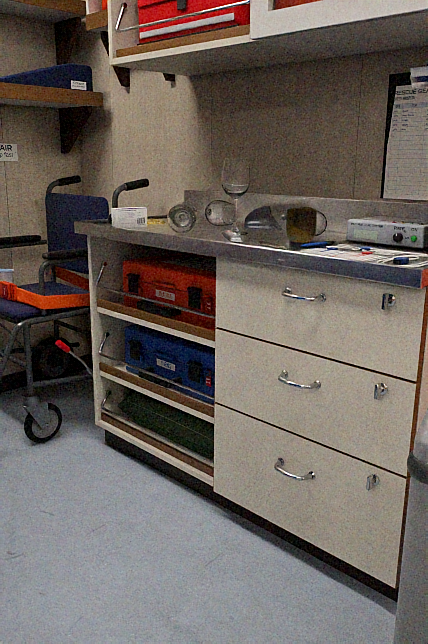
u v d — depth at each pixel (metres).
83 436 2.266
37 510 1.787
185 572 1.526
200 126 2.185
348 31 1.398
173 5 1.753
